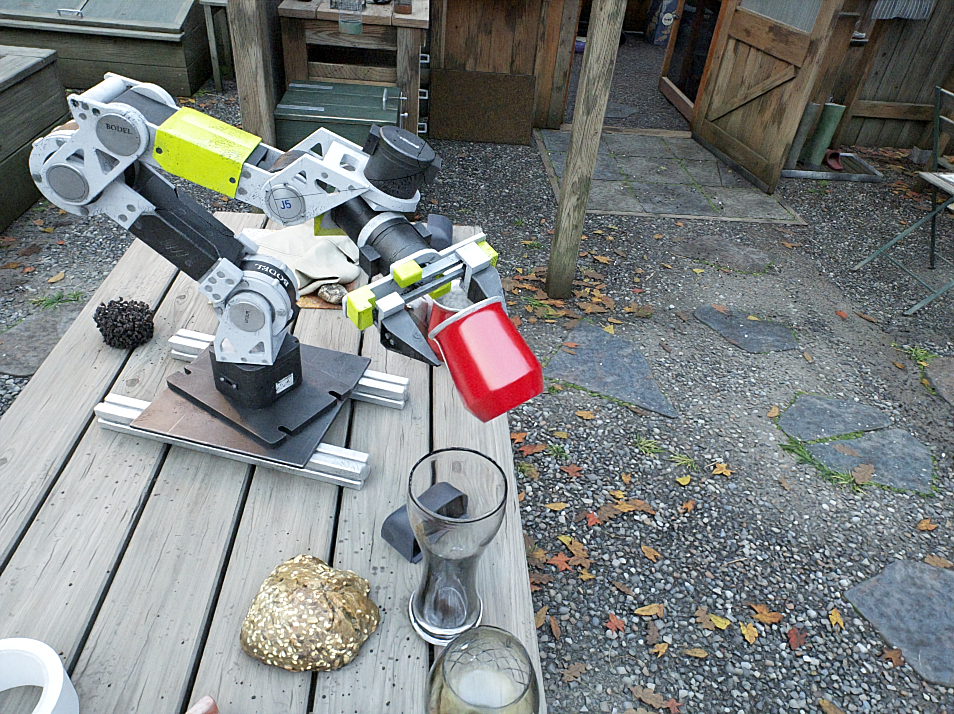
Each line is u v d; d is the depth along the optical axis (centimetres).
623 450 205.7
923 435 223.6
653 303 276.2
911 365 255.5
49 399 83.4
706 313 272.0
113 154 61.8
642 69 588.3
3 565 65.7
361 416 85.7
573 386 227.8
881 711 147.6
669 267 300.8
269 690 57.7
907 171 430.8
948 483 206.5
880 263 323.8
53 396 83.9
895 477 205.5
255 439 75.8
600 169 389.0
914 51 410.8
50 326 228.9
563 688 145.4
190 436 75.4
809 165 406.9
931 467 210.4
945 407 236.0
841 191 394.7
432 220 120.5
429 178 65.5
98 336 94.1
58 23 399.4
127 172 66.3
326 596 61.0
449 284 68.2
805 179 404.9
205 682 57.8
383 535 70.6
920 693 152.0
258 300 71.1
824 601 168.6
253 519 71.6
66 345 91.9
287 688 57.9
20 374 208.8
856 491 200.3
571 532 179.0
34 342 221.5
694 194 371.1
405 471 78.9
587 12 664.4
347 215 67.7
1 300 238.9
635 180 380.1
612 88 530.5
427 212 326.2
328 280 104.6
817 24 334.9
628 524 182.5
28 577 64.2
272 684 58.1
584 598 163.5
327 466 74.8
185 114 64.9
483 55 410.6
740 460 206.1
